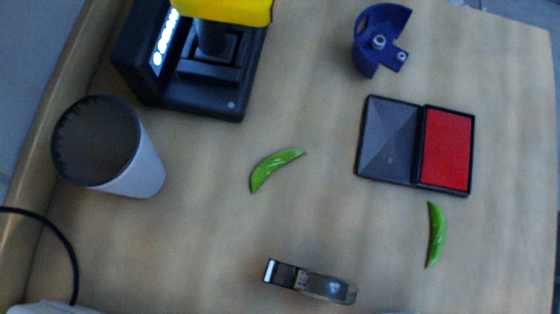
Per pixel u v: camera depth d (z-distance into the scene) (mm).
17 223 399
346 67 520
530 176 482
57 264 440
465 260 452
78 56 461
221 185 472
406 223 463
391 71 520
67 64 441
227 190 471
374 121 496
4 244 380
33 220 430
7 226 383
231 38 475
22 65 386
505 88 518
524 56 535
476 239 459
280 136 491
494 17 552
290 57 522
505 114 507
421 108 496
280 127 494
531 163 488
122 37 392
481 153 490
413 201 471
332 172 479
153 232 455
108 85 507
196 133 490
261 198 469
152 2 405
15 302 409
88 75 496
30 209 421
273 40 529
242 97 473
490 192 476
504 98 513
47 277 435
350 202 469
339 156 485
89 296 431
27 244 424
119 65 390
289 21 539
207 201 467
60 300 412
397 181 469
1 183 389
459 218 466
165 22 420
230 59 468
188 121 494
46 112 422
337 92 509
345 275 446
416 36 537
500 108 509
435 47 533
